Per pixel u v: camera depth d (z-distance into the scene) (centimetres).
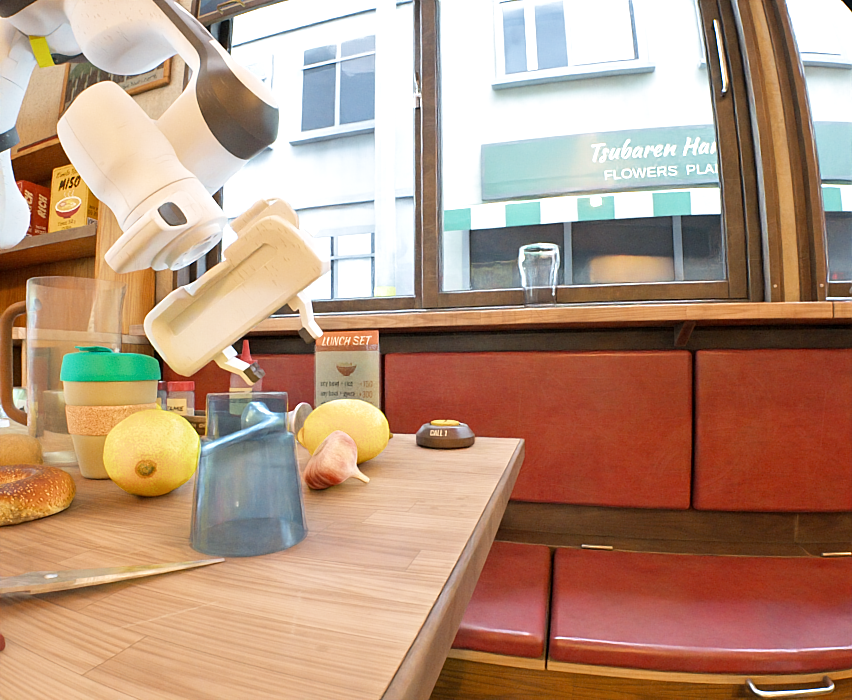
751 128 97.5
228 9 132.0
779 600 67.4
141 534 29.1
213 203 44.4
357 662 16.6
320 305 132.9
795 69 89.6
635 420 97.6
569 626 65.4
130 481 34.5
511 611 70.3
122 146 39.4
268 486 42.0
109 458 34.6
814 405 87.5
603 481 99.3
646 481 96.8
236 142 46.6
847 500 85.1
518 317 93.5
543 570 85.1
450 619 21.7
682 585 75.9
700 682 56.8
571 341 104.9
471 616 69.1
